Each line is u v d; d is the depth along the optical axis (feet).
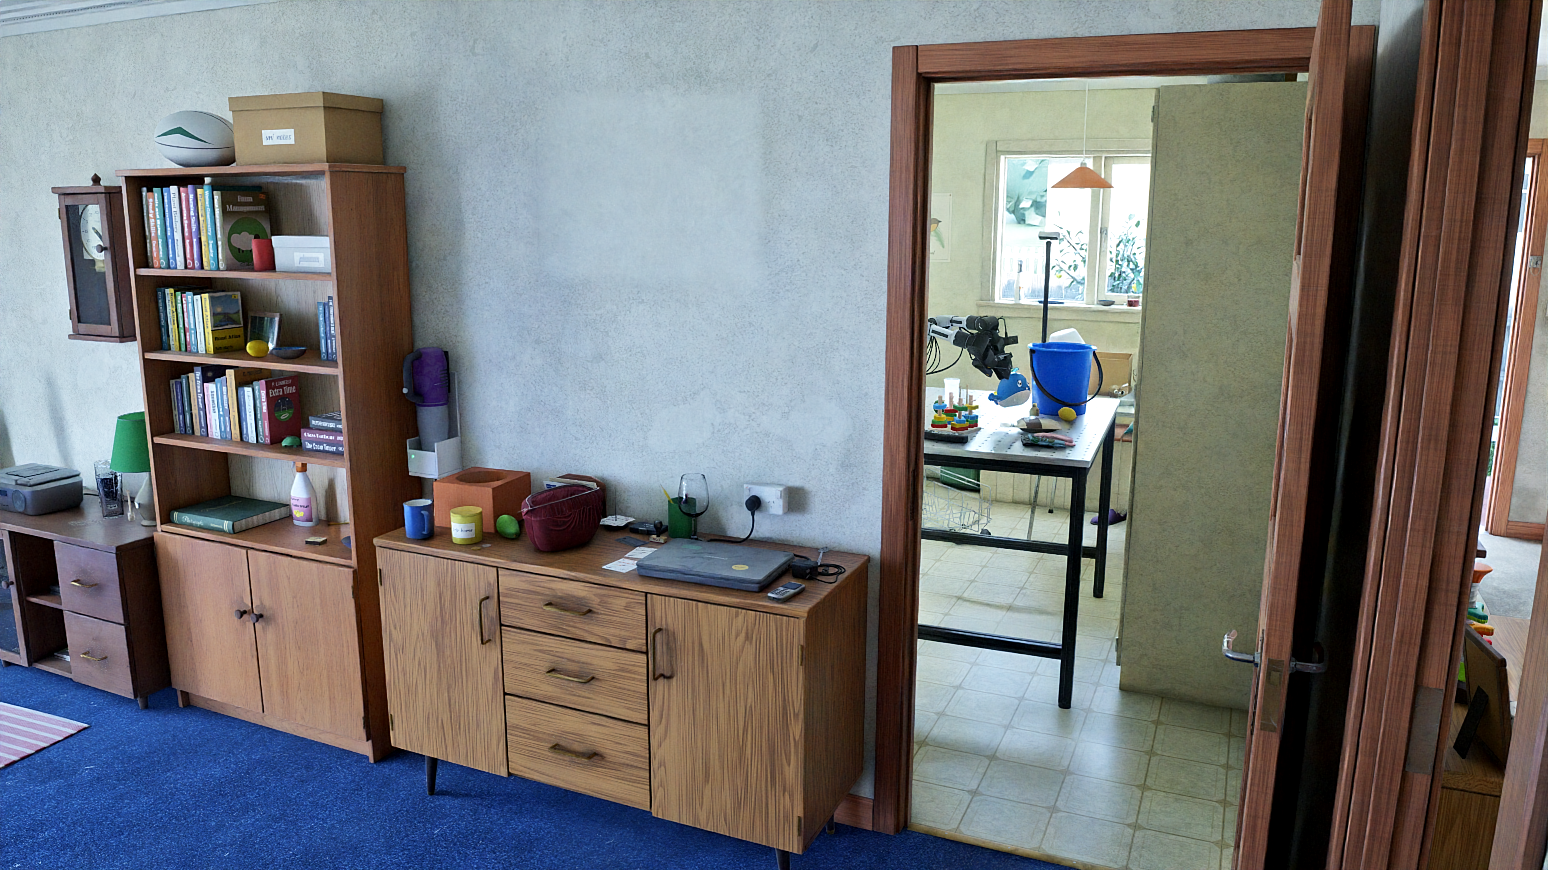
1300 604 7.997
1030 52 8.092
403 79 10.557
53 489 12.520
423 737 9.977
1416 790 5.081
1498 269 4.581
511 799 10.325
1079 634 14.424
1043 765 11.005
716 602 8.399
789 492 9.629
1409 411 4.820
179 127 10.720
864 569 9.314
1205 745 11.397
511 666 9.379
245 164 10.331
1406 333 4.794
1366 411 6.220
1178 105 11.376
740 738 8.540
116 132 12.383
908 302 8.825
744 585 8.462
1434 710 4.987
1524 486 18.480
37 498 12.375
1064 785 10.616
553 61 9.834
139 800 10.170
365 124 10.408
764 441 9.641
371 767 10.880
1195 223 11.516
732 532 9.939
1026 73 8.230
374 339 10.511
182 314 11.312
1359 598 5.744
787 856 8.819
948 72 8.417
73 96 12.590
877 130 8.729
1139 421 12.118
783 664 8.260
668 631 8.639
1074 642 12.077
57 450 13.895
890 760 9.632
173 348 11.479
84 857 9.233
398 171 10.565
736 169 9.290
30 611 12.465
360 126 10.348
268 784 10.517
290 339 11.677
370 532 10.673
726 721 8.566
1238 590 11.997
